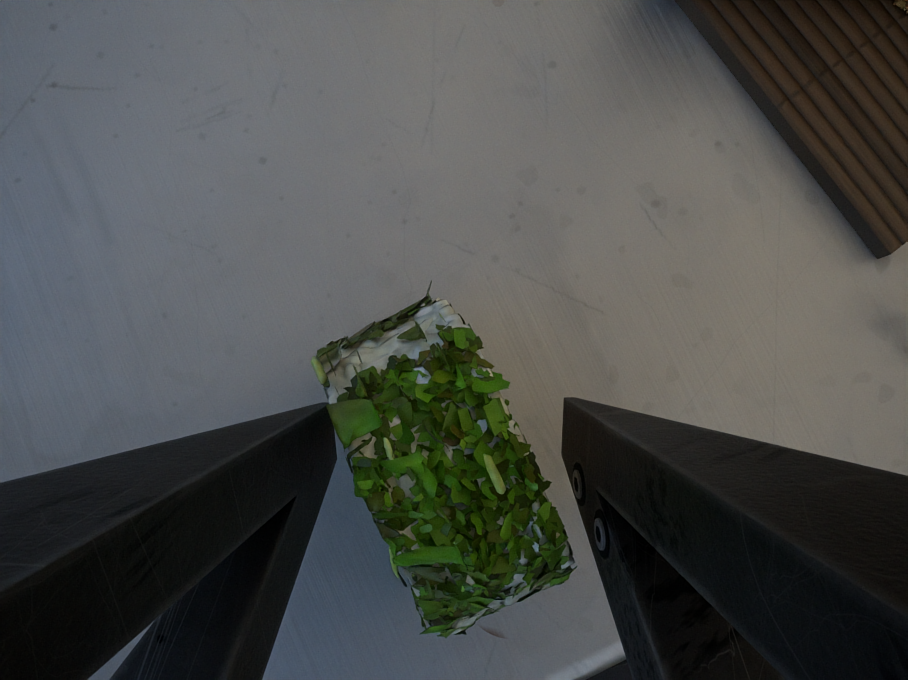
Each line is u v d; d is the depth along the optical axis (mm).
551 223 132
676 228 133
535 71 136
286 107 133
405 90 134
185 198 130
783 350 131
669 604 75
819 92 133
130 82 132
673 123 136
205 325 127
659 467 65
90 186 129
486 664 122
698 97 137
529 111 135
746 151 136
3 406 124
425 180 132
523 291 130
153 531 55
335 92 133
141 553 53
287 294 128
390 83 134
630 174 134
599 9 138
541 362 129
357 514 124
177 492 58
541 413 128
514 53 136
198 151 131
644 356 130
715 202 134
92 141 130
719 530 53
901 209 131
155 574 55
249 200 130
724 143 136
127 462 67
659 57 137
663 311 131
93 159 130
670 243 133
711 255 133
